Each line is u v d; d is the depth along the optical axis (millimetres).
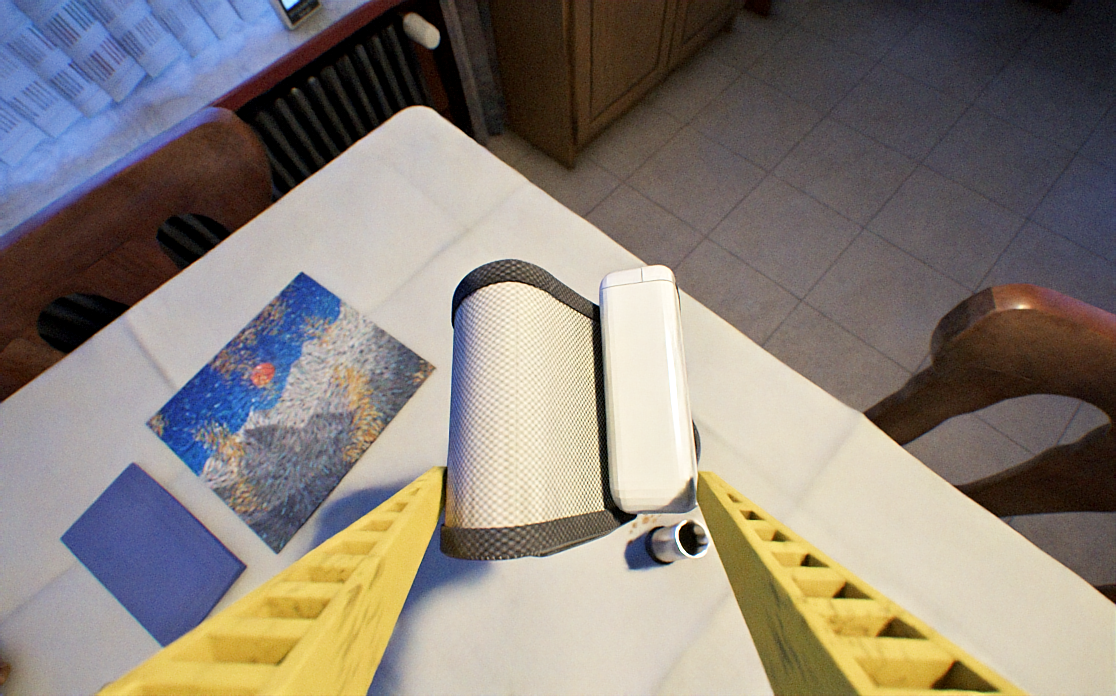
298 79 1028
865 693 53
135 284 585
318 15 928
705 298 1297
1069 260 1266
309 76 1011
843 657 59
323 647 62
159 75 890
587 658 351
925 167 1416
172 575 390
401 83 1225
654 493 124
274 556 395
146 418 452
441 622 367
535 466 105
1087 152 1397
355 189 546
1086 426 1100
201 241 1155
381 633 81
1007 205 1346
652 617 359
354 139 1277
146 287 596
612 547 380
